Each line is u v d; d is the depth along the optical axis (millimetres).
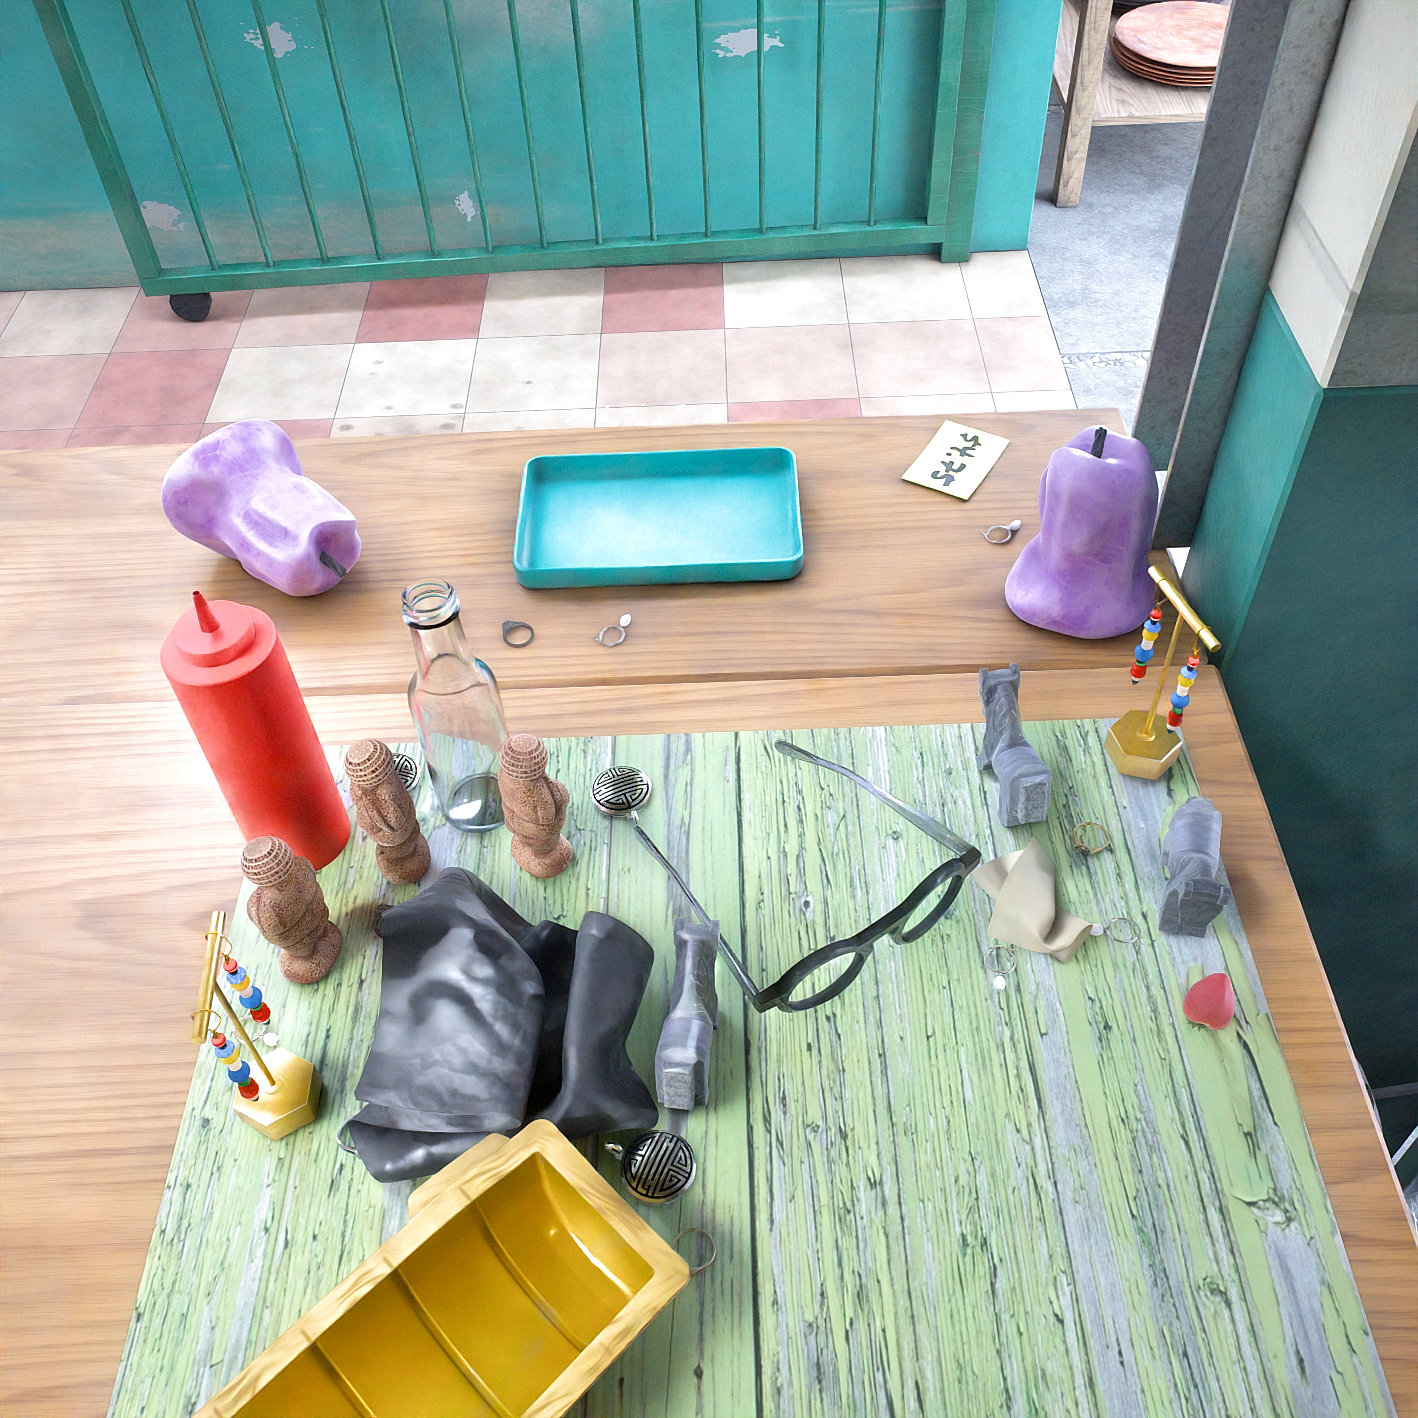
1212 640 695
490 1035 647
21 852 786
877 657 863
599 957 663
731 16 2587
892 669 857
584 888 755
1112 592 837
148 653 888
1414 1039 1222
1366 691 878
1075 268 2901
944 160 2722
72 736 843
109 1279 624
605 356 2750
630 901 748
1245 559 816
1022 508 951
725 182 2831
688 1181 639
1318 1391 575
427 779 810
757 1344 595
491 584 920
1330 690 877
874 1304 604
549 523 954
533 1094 668
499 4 2565
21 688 872
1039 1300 603
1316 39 673
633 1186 637
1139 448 813
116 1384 594
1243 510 816
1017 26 2609
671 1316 604
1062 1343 591
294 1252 628
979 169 2818
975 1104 664
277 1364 543
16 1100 684
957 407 2599
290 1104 658
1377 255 650
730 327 2802
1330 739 913
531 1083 640
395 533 957
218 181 2812
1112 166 3180
